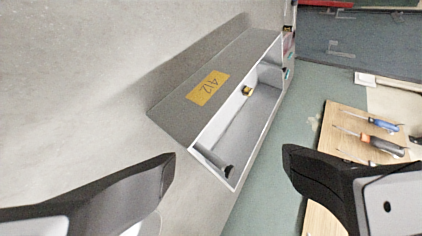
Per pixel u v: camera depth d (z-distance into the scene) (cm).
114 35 11.5
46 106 9.4
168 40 15.4
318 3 162.9
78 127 10.8
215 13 20.5
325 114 59.1
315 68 83.8
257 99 34.0
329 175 7.4
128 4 11.9
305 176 8.3
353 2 149.7
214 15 20.4
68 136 10.5
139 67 13.5
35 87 8.9
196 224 27.0
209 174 27.4
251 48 22.2
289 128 57.8
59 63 9.5
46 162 9.8
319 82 74.8
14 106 8.4
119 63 12.2
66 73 9.8
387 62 83.8
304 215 38.4
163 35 14.9
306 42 114.4
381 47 95.7
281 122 60.3
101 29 10.8
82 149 11.3
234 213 40.7
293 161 9.0
